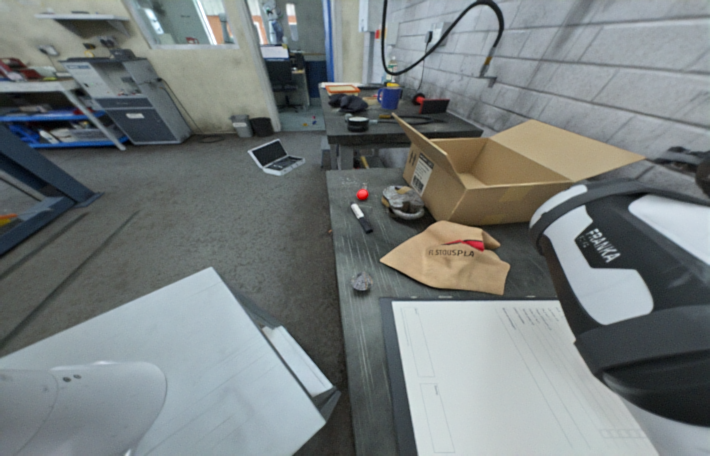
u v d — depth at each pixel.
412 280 0.394
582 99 0.504
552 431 0.238
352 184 0.659
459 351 0.299
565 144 0.482
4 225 1.399
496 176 0.601
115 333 0.382
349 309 0.351
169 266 1.324
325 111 0.985
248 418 0.296
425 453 0.225
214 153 2.664
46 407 0.203
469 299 0.361
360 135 0.747
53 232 1.560
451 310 0.345
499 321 0.331
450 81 0.990
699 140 0.354
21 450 0.186
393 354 0.297
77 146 2.844
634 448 0.228
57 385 0.221
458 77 0.931
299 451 0.726
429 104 0.920
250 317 0.414
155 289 1.201
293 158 2.467
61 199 1.704
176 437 0.281
